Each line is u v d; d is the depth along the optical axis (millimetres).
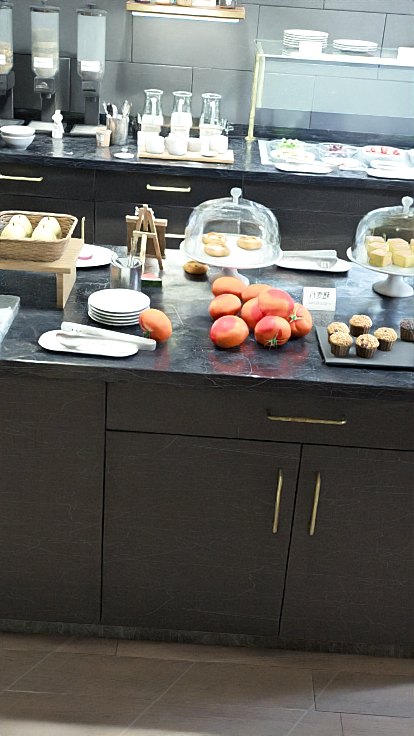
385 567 2443
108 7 4479
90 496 2371
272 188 4099
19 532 2423
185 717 2405
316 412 2255
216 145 4186
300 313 2379
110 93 4645
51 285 2630
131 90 4637
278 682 2538
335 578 2461
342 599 2490
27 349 2233
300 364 2257
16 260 2443
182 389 2237
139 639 2651
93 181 4104
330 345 2339
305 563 2443
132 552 2441
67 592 2501
